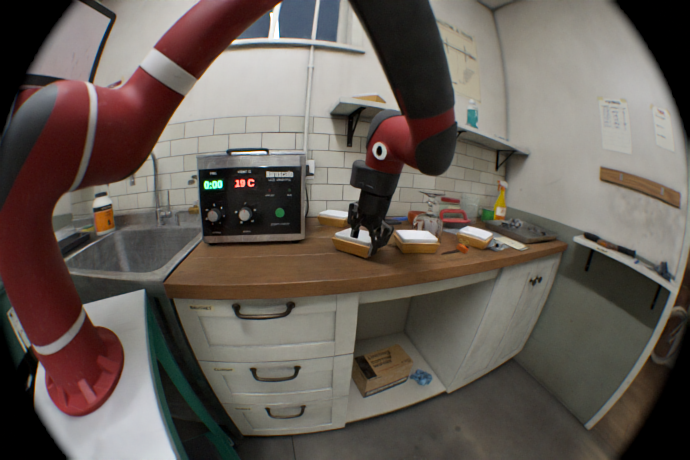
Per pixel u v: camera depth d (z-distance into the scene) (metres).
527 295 0.807
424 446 0.661
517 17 0.686
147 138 0.208
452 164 1.131
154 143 0.235
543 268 0.808
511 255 0.636
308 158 0.936
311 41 0.748
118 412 0.096
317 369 0.563
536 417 0.599
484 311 0.736
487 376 1.023
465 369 0.827
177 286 0.376
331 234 0.779
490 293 0.714
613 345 0.388
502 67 1.035
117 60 0.453
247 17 0.197
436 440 0.682
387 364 0.915
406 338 1.311
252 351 0.492
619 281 0.447
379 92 0.927
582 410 0.405
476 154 1.157
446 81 0.211
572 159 0.733
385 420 0.837
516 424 0.619
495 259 0.602
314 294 0.463
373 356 0.967
